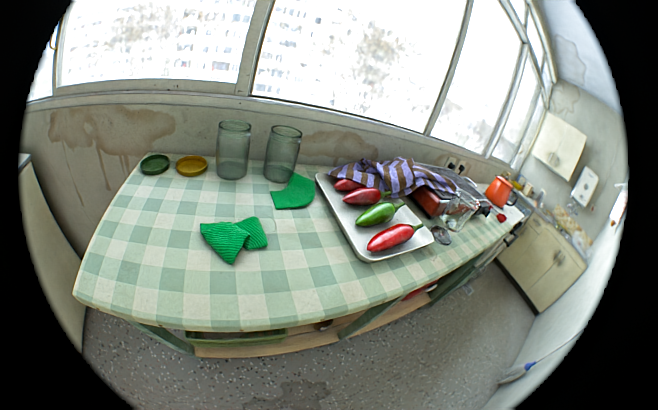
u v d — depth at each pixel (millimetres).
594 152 670
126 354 293
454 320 986
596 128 603
